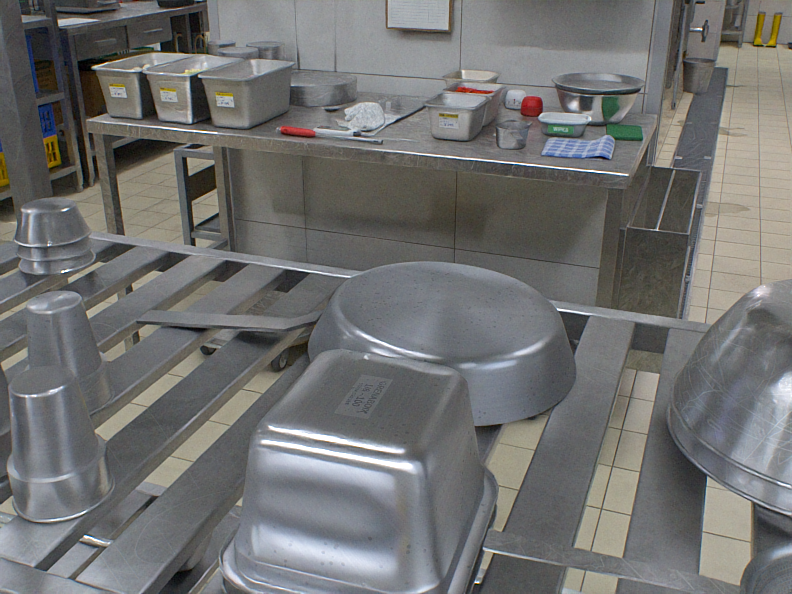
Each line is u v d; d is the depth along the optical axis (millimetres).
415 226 3115
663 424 730
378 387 554
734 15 9918
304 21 2954
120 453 690
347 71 2970
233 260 1068
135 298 962
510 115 2623
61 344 714
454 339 746
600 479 2351
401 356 719
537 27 2686
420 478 488
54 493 604
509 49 2744
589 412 747
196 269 1039
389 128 2465
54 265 1023
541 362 745
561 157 2180
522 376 731
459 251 3091
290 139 2346
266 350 850
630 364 2296
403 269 876
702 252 3901
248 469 519
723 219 4315
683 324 904
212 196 4637
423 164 2226
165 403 759
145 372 809
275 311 932
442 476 518
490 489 617
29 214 1005
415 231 3123
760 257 3853
